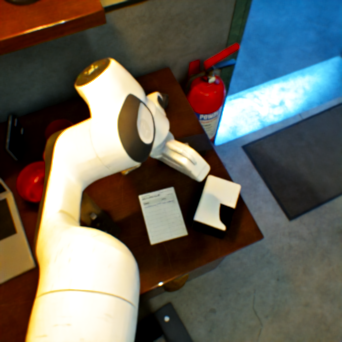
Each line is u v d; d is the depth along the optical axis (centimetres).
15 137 95.0
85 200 88.2
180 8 95.5
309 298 151.2
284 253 159.7
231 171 177.9
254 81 203.6
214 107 116.8
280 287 153.2
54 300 32.0
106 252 35.5
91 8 53.3
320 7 231.0
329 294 152.0
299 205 169.4
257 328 146.0
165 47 106.3
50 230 41.4
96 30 90.2
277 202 170.4
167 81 110.1
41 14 52.7
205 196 84.5
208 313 148.5
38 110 105.2
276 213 168.1
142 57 105.9
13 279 83.6
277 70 207.3
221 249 86.9
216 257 86.0
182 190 93.8
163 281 83.5
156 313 147.2
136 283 36.8
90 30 89.4
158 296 151.4
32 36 52.1
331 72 206.1
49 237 40.2
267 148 183.3
